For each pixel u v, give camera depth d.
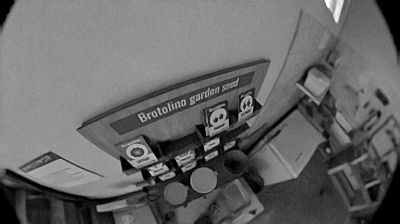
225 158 0.620
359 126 0.816
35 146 0.124
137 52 0.169
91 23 0.100
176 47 0.196
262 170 1.335
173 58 0.209
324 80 0.515
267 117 0.859
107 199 0.685
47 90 0.106
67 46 0.096
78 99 0.158
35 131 0.113
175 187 0.531
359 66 0.649
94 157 0.279
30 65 0.061
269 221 1.037
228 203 0.712
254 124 0.775
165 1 0.130
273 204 1.208
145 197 0.759
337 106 1.283
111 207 0.366
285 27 0.270
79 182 0.323
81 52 0.117
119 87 0.194
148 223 0.541
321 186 1.134
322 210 0.817
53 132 0.152
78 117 0.178
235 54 0.270
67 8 0.062
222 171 0.647
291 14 0.236
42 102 0.107
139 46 0.164
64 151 0.198
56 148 0.176
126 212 0.574
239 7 0.180
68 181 0.279
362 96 0.711
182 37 0.187
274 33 0.271
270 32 0.262
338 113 1.237
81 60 0.124
